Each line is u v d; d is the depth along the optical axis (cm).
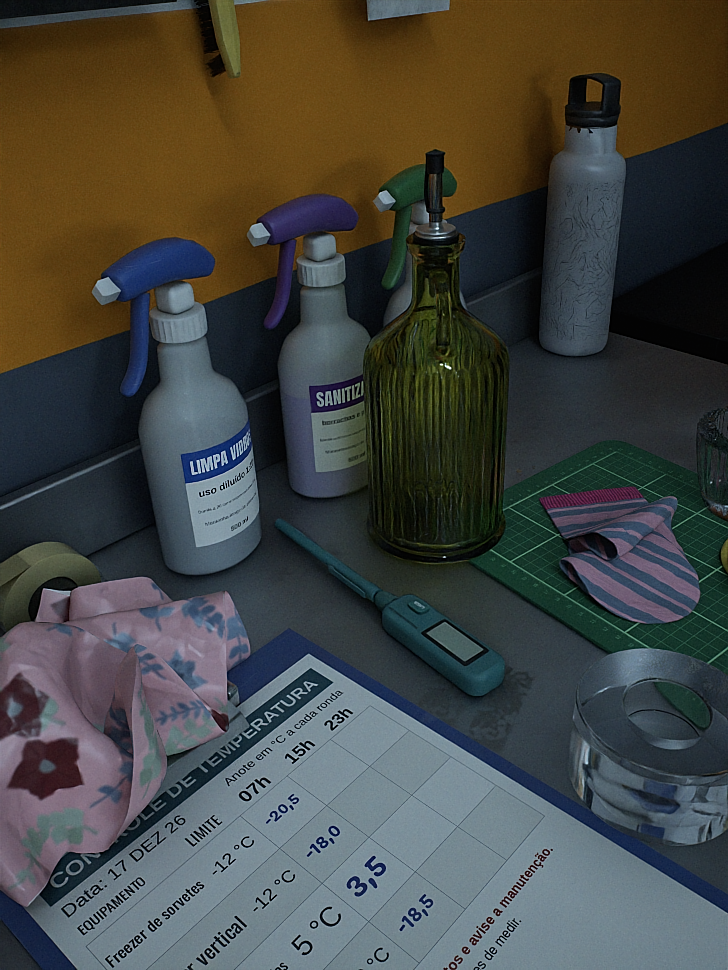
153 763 43.9
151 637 52.4
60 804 44.2
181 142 62.9
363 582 61.2
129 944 40.7
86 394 64.5
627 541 60.4
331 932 40.8
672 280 113.0
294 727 51.4
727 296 107.5
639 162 106.7
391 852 44.2
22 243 57.4
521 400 86.4
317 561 65.7
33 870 41.6
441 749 49.6
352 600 61.7
